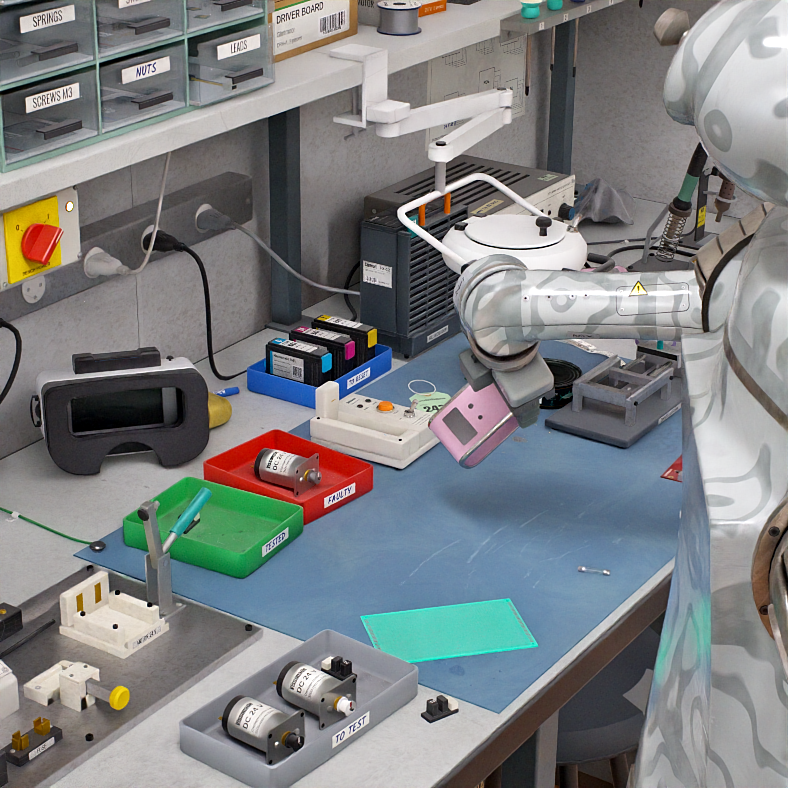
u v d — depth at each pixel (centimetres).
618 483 206.4
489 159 295.2
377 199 254.0
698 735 106.0
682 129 299.0
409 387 229.8
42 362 218.0
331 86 205.2
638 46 298.5
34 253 171.2
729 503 99.0
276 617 179.0
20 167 170.3
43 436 221.2
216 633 174.6
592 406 222.3
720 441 104.8
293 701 163.2
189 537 192.8
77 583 182.9
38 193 170.2
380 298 237.0
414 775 155.9
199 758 157.0
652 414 220.4
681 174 301.7
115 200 222.1
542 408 224.4
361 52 210.1
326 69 206.0
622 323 165.2
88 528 195.6
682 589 110.8
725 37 98.3
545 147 310.0
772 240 108.6
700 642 105.5
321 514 197.7
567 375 226.6
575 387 219.5
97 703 163.5
